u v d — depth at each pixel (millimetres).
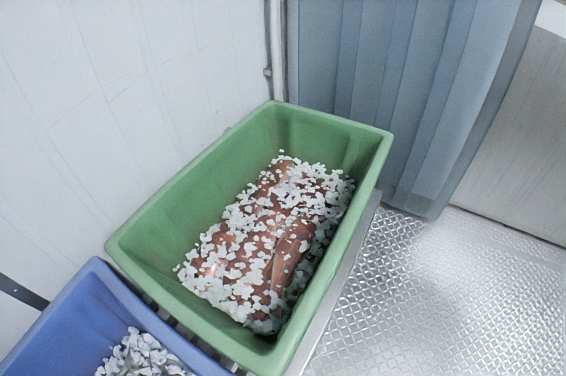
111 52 316
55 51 228
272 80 822
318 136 739
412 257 870
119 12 296
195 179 540
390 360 616
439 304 739
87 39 267
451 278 807
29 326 251
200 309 367
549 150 686
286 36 765
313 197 694
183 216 526
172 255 505
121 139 396
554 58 517
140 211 430
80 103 297
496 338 635
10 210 219
